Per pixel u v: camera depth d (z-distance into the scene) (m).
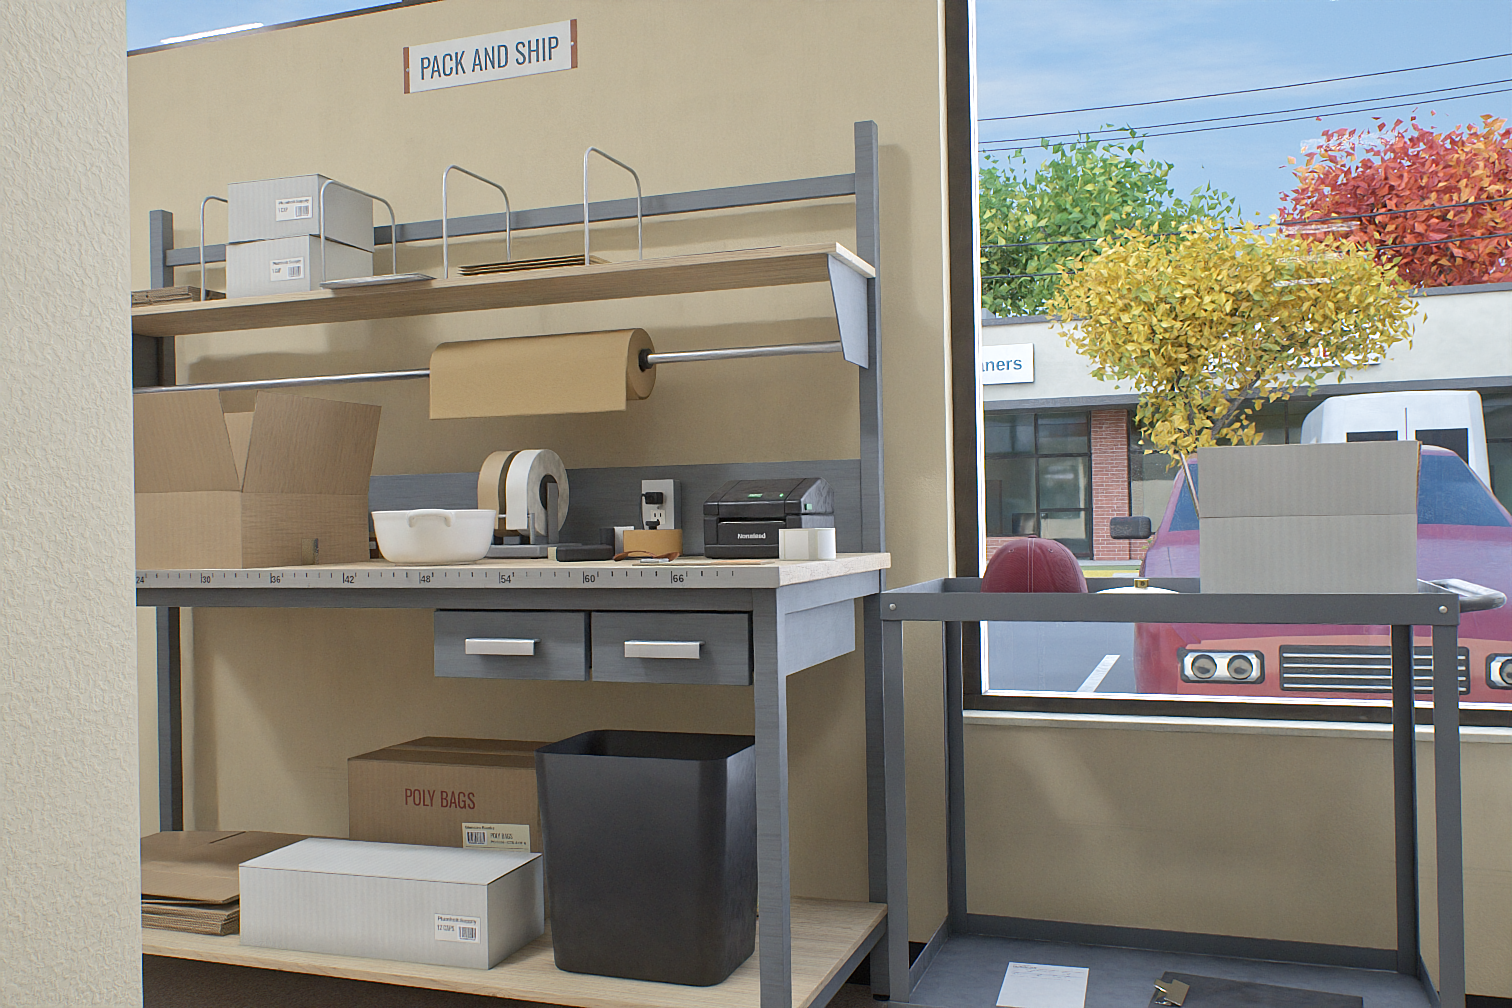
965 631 2.703
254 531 2.353
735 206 2.736
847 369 2.715
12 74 0.955
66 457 0.993
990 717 2.604
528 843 2.520
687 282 2.626
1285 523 2.011
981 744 2.622
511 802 2.534
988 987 2.251
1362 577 1.975
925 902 2.661
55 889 0.976
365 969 2.273
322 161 3.164
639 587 2.029
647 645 2.054
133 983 1.044
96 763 1.014
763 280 2.619
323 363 3.165
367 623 3.123
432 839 2.596
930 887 2.658
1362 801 2.384
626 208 2.810
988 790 2.617
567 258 2.591
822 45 2.732
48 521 0.977
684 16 2.839
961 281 2.704
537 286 2.639
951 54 2.710
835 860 2.726
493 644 2.149
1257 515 2.024
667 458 2.855
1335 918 2.400
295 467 2.442
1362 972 2.290
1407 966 2.277
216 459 2.317
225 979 2.808
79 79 1.011
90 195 1.019
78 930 0.995
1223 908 2.466
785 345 2.521
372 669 3.118
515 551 2.626
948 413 2.671
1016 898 2.599
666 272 2.516
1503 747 2.307
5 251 0.946
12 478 0.948
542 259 2.596
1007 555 2.210
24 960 0.950
